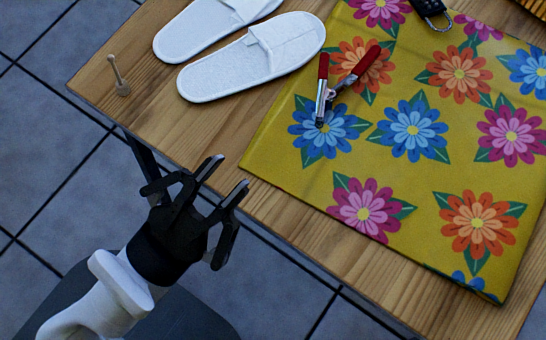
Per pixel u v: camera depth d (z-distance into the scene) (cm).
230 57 104.2
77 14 198.5
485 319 87.6
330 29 107.3
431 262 90.3
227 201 68.5
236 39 106.7
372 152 97.7
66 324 74.5
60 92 186.7
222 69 103.2
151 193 71.5
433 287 89.4
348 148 98.0
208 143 98.6
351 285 89.5
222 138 99.0
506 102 101.4
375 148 98.0
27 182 174.8
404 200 94.4
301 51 104.0
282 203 94.5
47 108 184.5
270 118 100.1
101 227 169.5
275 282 163.5
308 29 105.5
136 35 107.0
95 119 183.0
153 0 110.1
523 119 99.6
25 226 169.5
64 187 174.2
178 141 98.7
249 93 102.4
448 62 104.6
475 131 99.3
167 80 103.3
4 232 168.8
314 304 161.2
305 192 94.9
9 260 165.6
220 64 103.6
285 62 103.2
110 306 71.9
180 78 102.5
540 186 93.9
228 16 107.8
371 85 102.7
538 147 96.3
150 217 71.9
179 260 71.1
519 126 99.1
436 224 92.7
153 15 108.7
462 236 91.1
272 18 107.2
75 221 170.1
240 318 159.6
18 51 192.6
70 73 189.5
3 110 184.1
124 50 105.7
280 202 94.6
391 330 158.5
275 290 162.6
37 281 163.3
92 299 73.4
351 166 96.7
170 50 104.9
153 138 98.9
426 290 89.2
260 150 97.7
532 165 94.9
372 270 90.4
